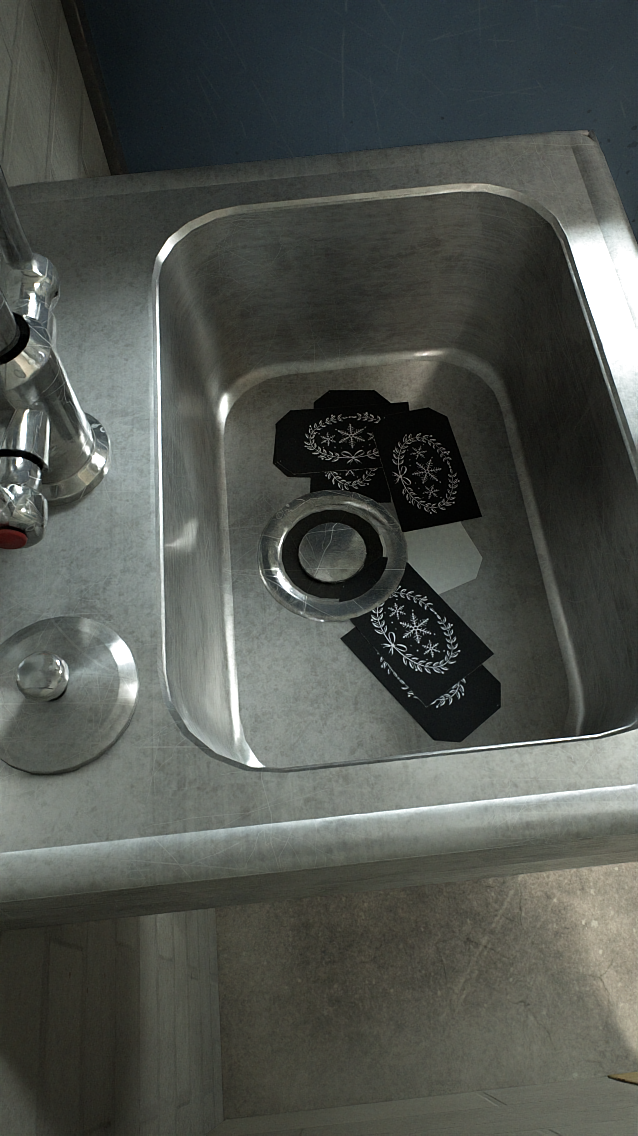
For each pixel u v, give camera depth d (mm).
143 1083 659
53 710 347
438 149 502
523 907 1109
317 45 845
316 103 899
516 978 1072
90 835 332
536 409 522
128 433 419
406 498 538
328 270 528
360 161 500
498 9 808
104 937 595
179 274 495
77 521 397
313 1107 1018
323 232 506
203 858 325
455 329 574
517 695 478
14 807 338
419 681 483
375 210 497
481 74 864
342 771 339
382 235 511
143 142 947
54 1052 474
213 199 492
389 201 493
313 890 391
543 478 517
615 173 957
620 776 334
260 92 890
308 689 485
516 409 558
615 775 335
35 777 343
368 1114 899
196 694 413
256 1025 1059
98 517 397
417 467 548
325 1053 1043
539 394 515
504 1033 1045
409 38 835
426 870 357
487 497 538
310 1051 1044
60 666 337
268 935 1105
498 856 343
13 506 326
